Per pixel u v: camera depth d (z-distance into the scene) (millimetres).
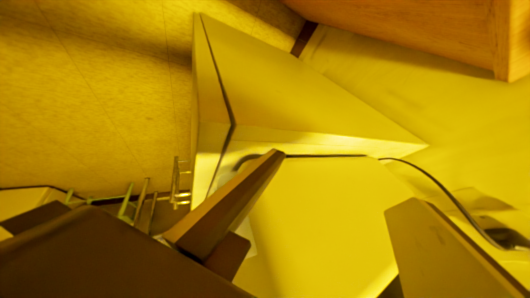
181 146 1146
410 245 53
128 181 1440
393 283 121
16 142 759
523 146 209
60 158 938
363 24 319
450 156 267
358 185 140
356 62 421
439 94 280
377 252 92
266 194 93
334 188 122
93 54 525
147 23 489
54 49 489
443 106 275
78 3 418
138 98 712
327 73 510
